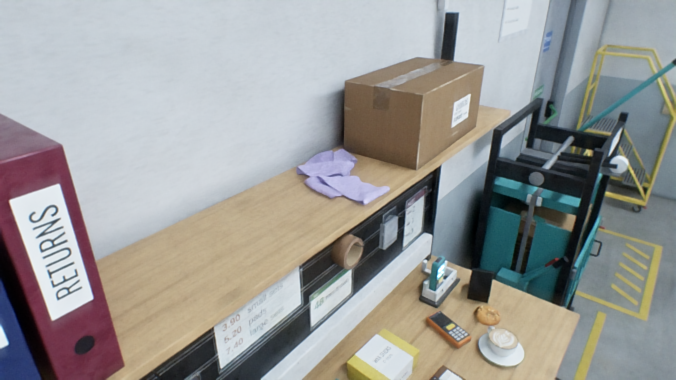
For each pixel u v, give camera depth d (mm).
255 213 948
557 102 3821
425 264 1958
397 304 1799
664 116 4297
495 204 2577
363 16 1266
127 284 738
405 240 1820
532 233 2384
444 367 1515
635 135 4500
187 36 848
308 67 1141
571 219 2515
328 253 1376
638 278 3367
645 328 2907
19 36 638
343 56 1243
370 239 1574
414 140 1115
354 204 984
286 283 1241
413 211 1804
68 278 493
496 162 2264
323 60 1180
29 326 510
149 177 865
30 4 638
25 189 435
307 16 1088
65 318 503
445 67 1326
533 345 1608
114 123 782
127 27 755
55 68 685
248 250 826
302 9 1068
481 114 1570
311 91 1176
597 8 3892
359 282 1597
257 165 1091
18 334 467
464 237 2615
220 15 892
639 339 2822
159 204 900
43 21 656
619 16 4248
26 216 442
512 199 2725
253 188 1053
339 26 1194
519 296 1844
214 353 1085
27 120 675
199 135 931
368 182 1083
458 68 1314
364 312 1633
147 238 861
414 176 1114
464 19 1802
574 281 2432
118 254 814
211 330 1054
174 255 812
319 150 1273
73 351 522
